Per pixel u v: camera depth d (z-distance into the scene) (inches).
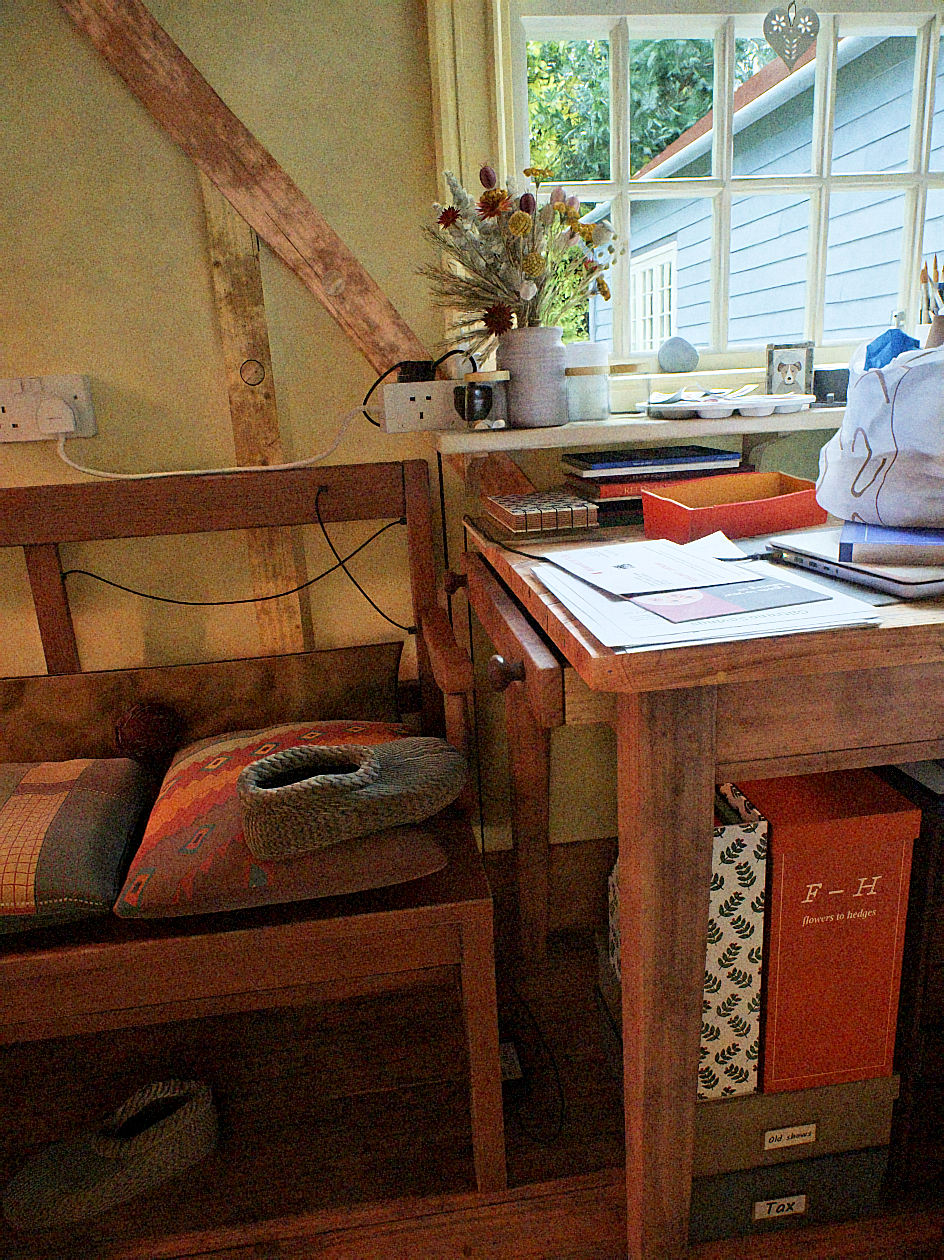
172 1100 46.60
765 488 46.40
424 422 47.45
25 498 48.27
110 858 38.30
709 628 27.44
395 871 36.64
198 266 48.53
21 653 52.78
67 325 48.43
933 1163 41.34
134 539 51.92
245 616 54.01
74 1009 37.65
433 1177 43.89
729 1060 37.32
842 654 27.36
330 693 51.16
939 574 29.46
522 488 53.68
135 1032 55.01
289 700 50.60
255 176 47.25
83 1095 50.30
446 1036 53.19
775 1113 38.15
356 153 48.11
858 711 29.29
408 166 48.63
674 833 29.25
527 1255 39.76
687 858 29.58
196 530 49.98
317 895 37.00
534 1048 51.85
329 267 48.93
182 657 54.16
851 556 31.63
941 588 29.66
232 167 46.99
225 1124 47.76
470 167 48.42
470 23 46.59
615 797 60.81
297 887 36.45
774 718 28.93
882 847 35.32
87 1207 42.25
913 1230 39.89
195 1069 51.74
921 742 30.04
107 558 51.99
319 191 48.36
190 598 53.27
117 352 49.12
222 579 53.23
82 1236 41.87
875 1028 37.75
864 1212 40.60
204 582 53.13
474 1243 40.45
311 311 49.92
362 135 47.92
